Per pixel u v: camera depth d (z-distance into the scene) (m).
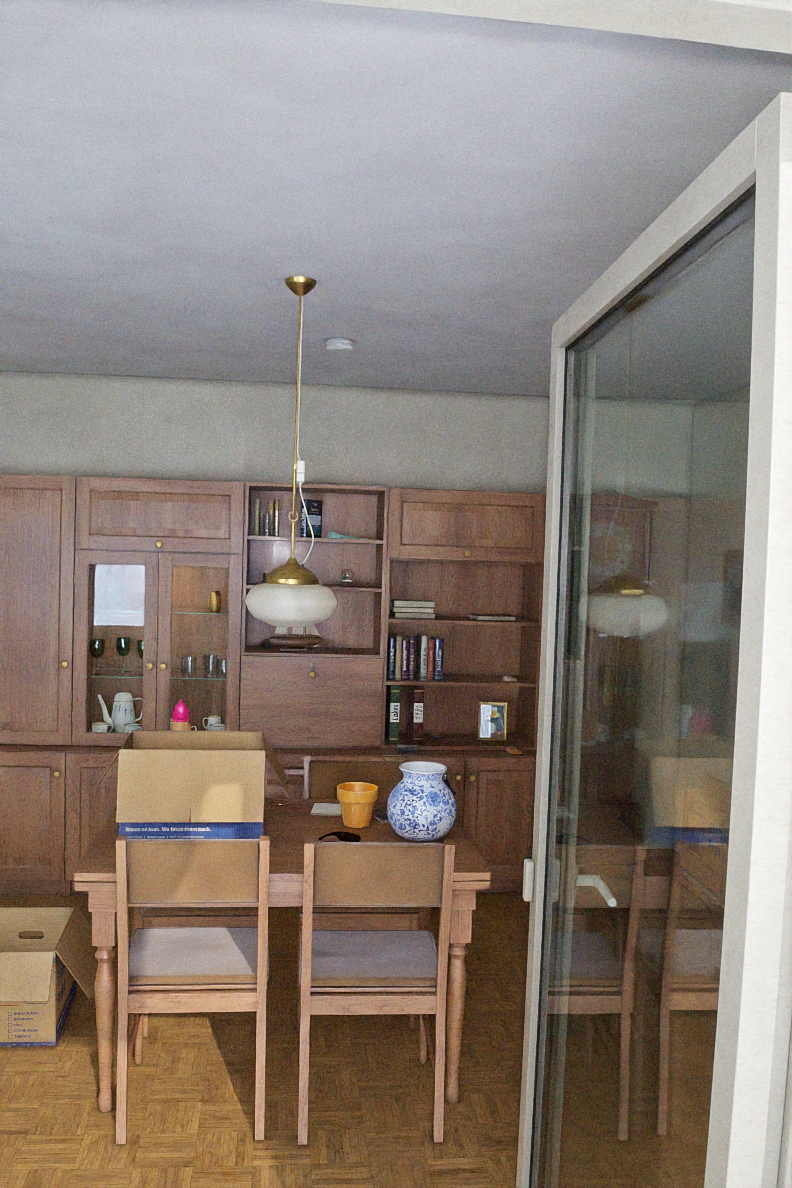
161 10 1.522
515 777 4.703
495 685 4.834
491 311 3.412
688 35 0.791
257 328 3.786
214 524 4.619
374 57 1.662
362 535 5.067
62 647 4.564
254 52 1.654
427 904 2.677
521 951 4.048
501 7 0.763
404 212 2.441
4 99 1.843
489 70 1.695
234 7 1.511
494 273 2.949
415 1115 2.808
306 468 5.048
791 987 0.909
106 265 2.970
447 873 2.641
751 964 0.905
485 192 2.285
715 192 1.027
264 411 5.009
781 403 0.883
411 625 5.119
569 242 2.629
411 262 2.865
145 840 2.596
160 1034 3.237
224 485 4.615
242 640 4.679
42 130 1.987
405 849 2.641
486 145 2.017
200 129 1.975
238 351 4.238
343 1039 3.254
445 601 5.133
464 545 4.768
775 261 0.881
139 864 2.596
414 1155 2.611
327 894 2.646
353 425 5.065
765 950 0.906
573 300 3.225
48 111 1.897
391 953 2.898
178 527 4.600
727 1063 0.930
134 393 4.930
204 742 3.298
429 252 2.764
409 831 3.040
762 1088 0.912
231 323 3.712
